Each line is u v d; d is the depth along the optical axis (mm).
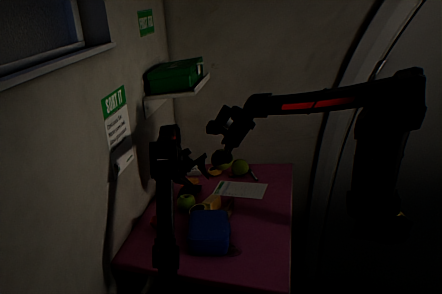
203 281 1060
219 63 1578
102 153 1146
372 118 898
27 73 769
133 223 1424
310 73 1432
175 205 1494
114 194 1248
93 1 1111
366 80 1384
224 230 1123
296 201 1681
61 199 956
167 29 1632
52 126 897
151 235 1338
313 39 1391
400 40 1341
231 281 1011
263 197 1366
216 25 1511
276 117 1554
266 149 1643
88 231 1101
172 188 1050
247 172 1590
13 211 790
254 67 1509
